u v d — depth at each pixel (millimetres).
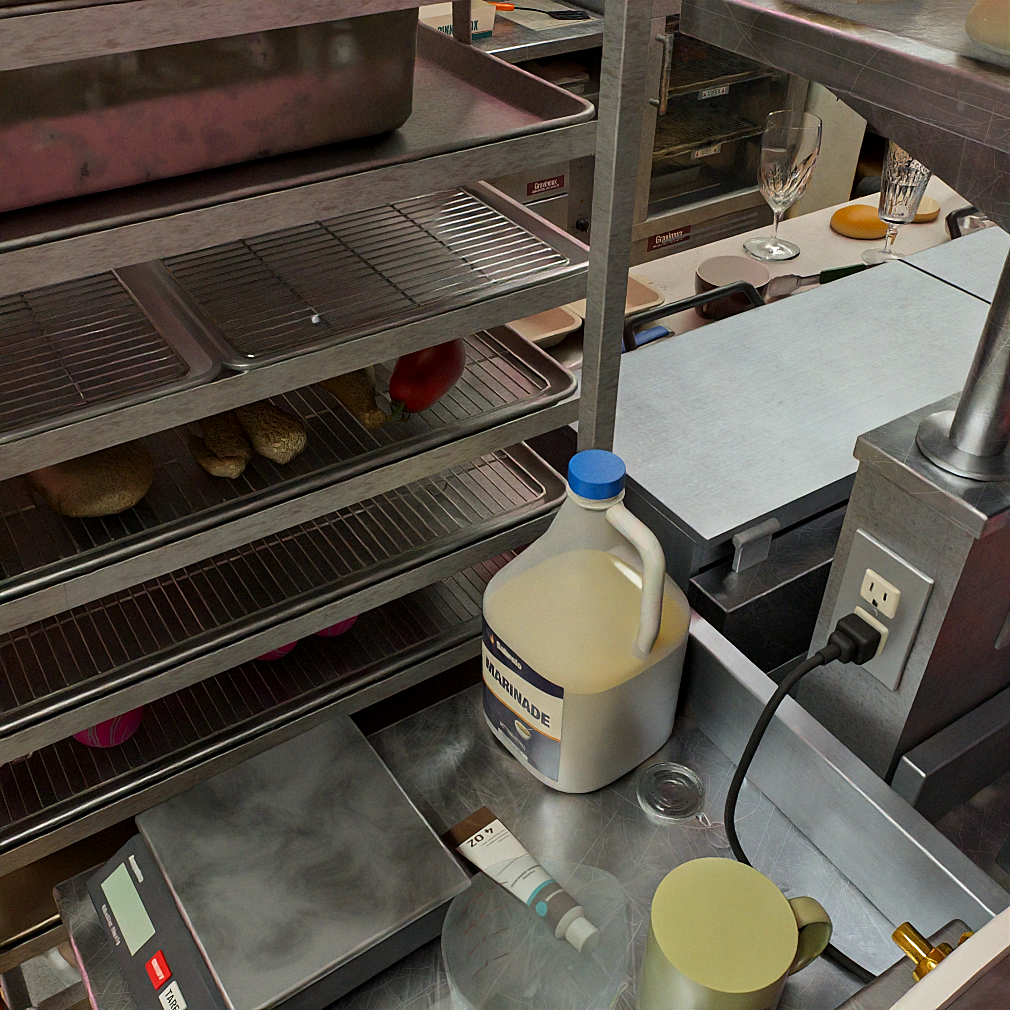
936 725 866
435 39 984
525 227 973
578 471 811
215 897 784
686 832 905
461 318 839
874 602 799
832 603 848
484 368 1001
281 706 1027
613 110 788
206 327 847
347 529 1042
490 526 1011
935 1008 364
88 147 706
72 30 581
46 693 875
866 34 665
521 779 947
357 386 924
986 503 699
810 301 1336
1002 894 752
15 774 938
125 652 884
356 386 924
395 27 775
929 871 781
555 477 1074
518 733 932
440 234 949
